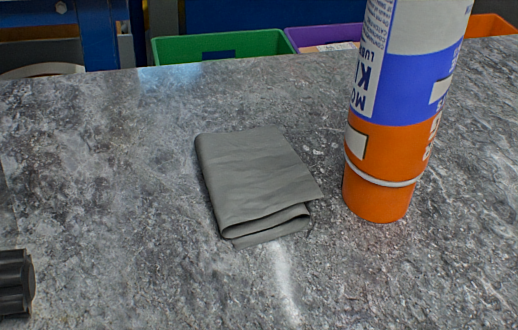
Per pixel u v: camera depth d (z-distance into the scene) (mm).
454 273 431
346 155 460
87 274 401
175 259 419
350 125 440
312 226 459
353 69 685
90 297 385
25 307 346
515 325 396
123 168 498
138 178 489
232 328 375
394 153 416
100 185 478
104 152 514
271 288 404
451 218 481
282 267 421
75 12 639
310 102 615
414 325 389
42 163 494
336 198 490
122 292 391
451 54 376
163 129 551
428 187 513
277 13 1773
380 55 383
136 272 406
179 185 486
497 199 507
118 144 526
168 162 510
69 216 445
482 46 771
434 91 388
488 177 533
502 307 408
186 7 1660
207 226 449
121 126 549
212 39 1403
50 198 460
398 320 391
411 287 416
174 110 580
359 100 418
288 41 1401
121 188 477
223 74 649
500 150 571
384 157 421
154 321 374
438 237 461
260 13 1753
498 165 550
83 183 478
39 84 598
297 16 1804
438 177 526
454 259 443
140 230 440
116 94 595
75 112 562
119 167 499
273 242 441
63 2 628
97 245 423
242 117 580
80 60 1362
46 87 594
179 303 387
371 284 415
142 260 415
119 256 417
